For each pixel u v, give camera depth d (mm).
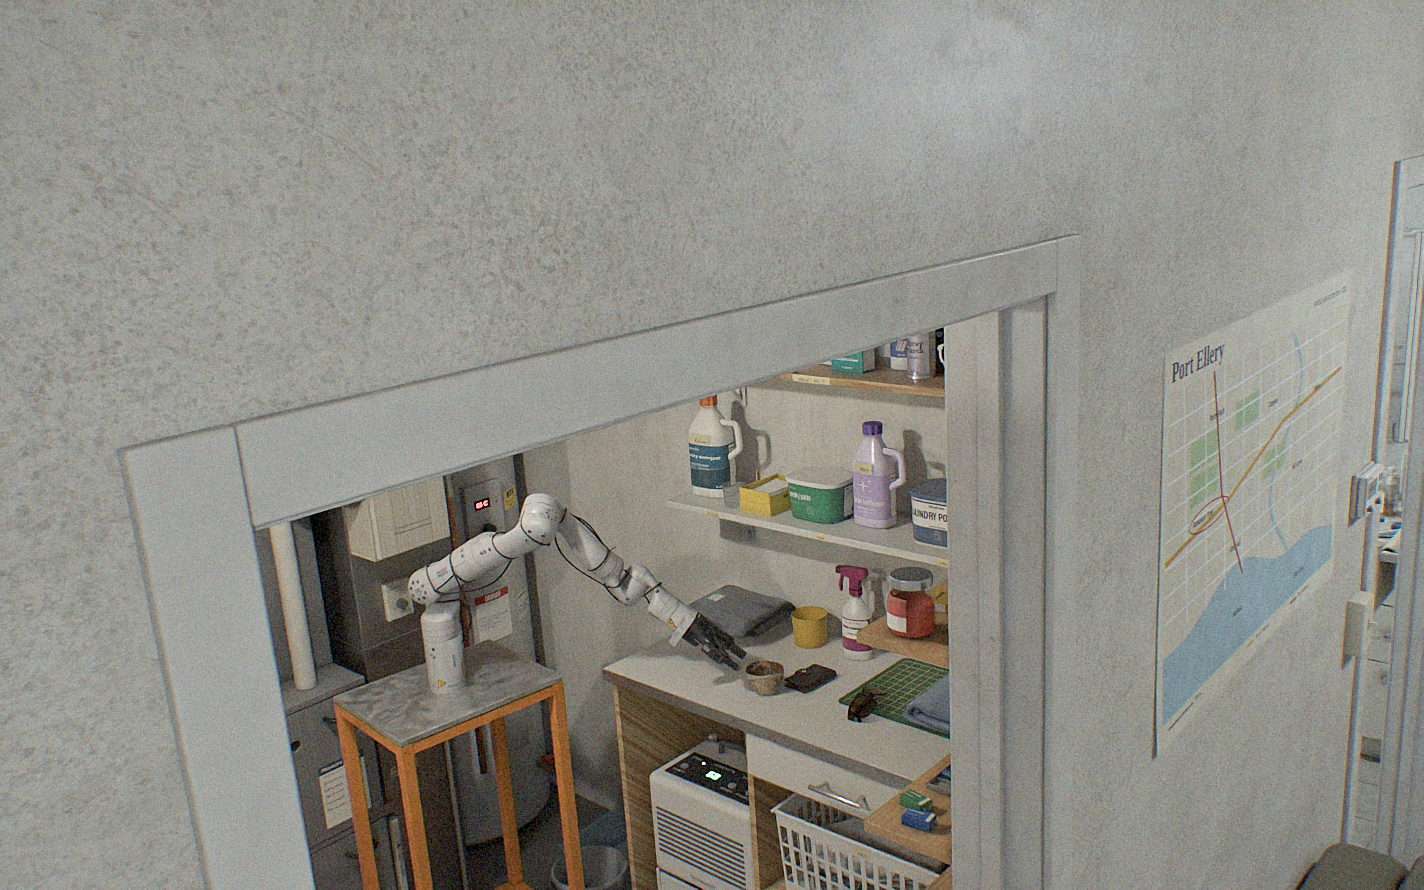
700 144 873
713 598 3320
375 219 684
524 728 3932
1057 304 1297
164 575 606
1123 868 1692
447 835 3592
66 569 582
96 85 565
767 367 942
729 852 3060
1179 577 1708
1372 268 2267
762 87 915
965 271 1146
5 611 564
